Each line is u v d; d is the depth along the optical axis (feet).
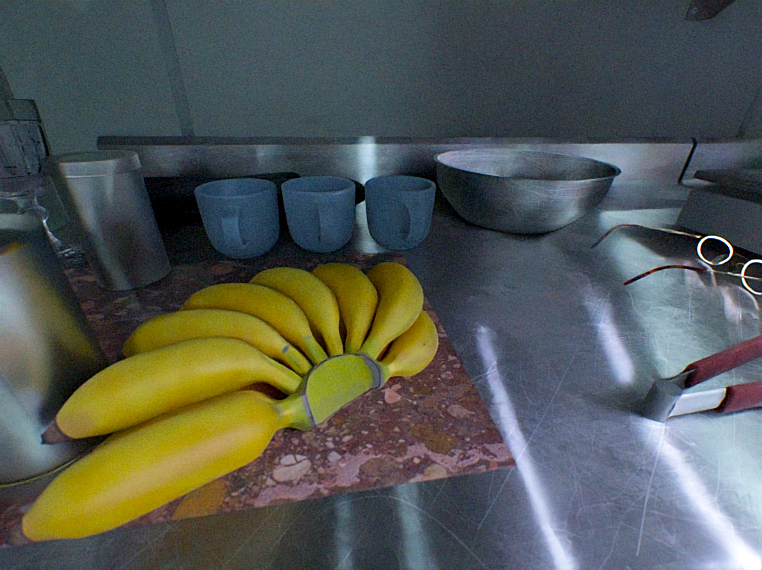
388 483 0.576
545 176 1.992
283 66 1.963
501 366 0.837
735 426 0.696
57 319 0.505
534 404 0.736
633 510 0.551
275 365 0.631
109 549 0.491
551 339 0.933
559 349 0.897
